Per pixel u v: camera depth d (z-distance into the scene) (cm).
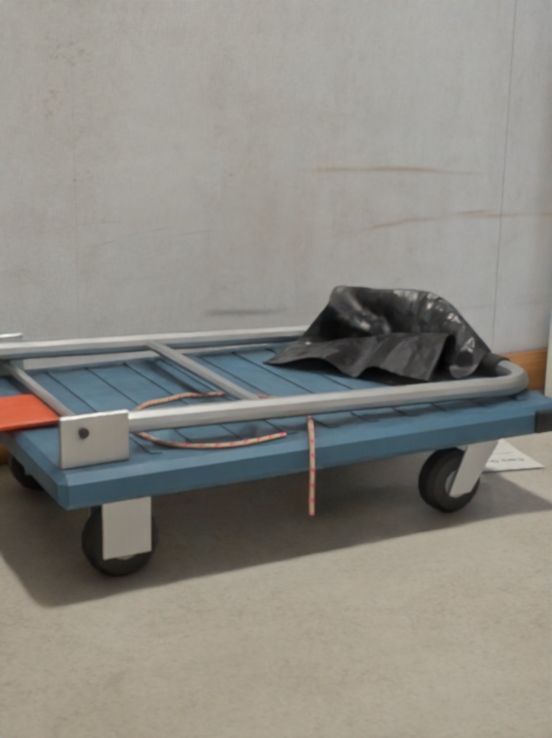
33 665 100.9
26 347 138.9
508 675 100.6
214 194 155.9
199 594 114.7
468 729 92.4
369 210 167.8
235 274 160.1
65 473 108.1
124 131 148.1
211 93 152.4
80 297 150.5
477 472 135.6
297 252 163.9
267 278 162.6
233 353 153.6
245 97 154.8
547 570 121.7
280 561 122.6
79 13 142.1
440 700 96.5
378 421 125.5
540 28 174.3
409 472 150.0
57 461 111.3
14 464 138.7
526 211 181.1
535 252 183.8
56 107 143.4
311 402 121.1
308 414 121.5
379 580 118.5
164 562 121.8
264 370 145.4
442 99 169.2
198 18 149.3
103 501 109.5
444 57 167.7
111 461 111.0
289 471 118.5
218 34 151.0
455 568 121.7
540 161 180.1
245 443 116.5
